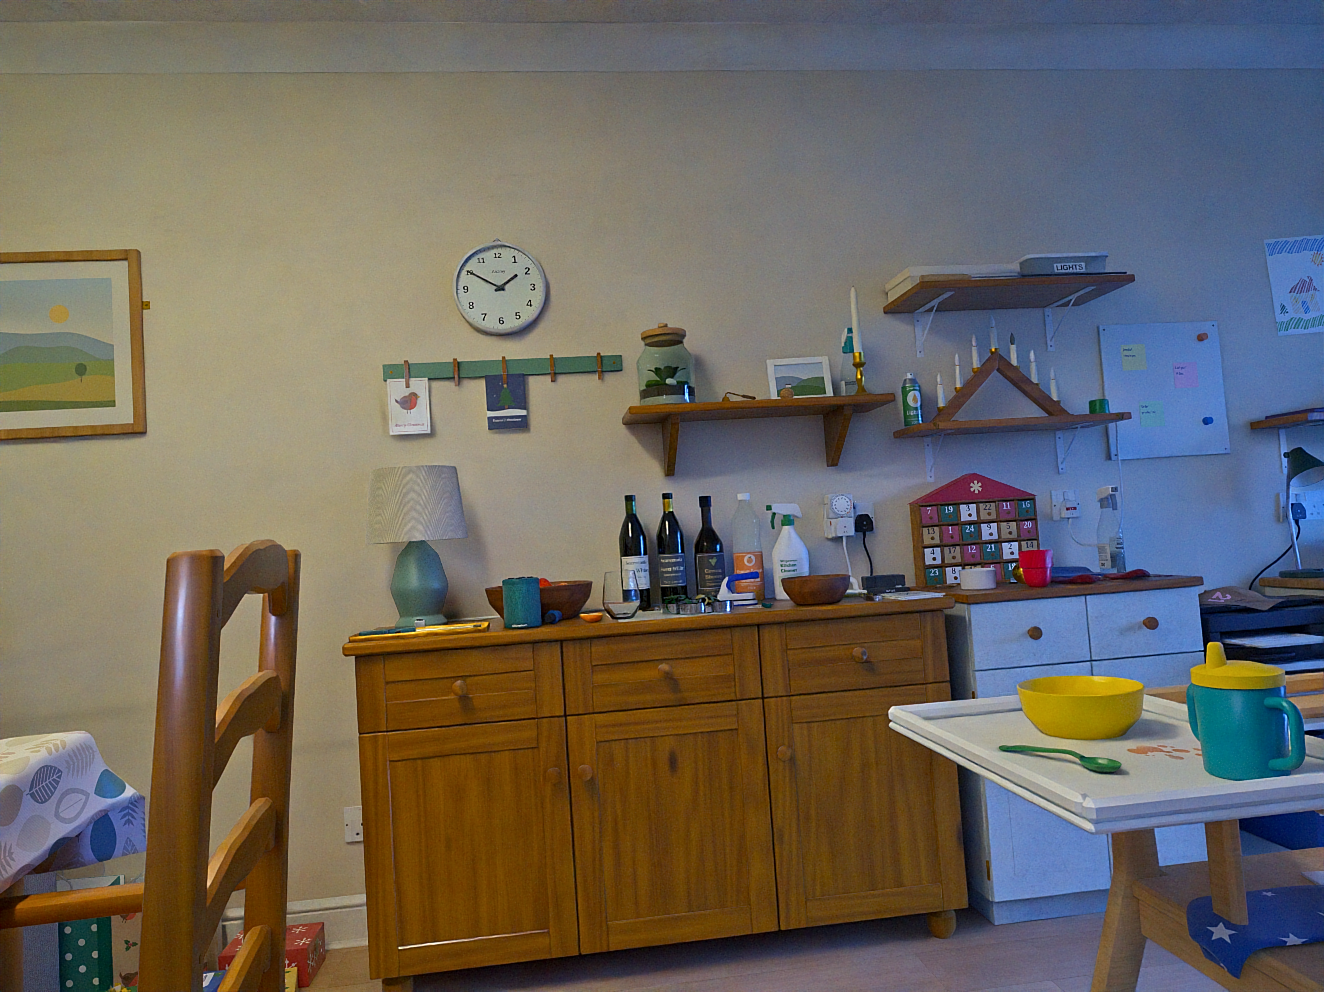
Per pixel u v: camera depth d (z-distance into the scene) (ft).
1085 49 9.223
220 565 2.328
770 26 8.628
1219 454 9.189
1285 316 9.364
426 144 8.445
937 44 9.005
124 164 8.117
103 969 7.209
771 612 7.099
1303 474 8.908
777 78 8.887
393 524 7.344
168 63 8.192
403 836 6.746
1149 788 2.591
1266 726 2.572
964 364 8.929
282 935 3.350
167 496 7.985
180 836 2.220
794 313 8.759
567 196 8.570
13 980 3.676
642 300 8.592
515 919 6.803
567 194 8.571
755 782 7.060
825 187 8.875
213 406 8.078
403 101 8.444
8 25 7.823
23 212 7.992
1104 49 9.248
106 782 4.006
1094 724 3.132
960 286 8.032
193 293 8.118
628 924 6.881
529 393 8.413
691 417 8.261
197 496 8.015
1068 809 2.427
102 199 8.077
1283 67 9.535
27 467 7.866
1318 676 3.844
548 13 8.211
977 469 8.878
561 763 6.897
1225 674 2.614
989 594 7.409
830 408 8.278
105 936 7.255
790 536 8.103
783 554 8.068
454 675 6.845
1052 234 9.125
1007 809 7.354
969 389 8.593
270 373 8.153
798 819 7.082
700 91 8.787
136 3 7.670
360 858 7.986
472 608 8.232
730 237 8.731
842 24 8.687
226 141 8.234
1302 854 3.680
